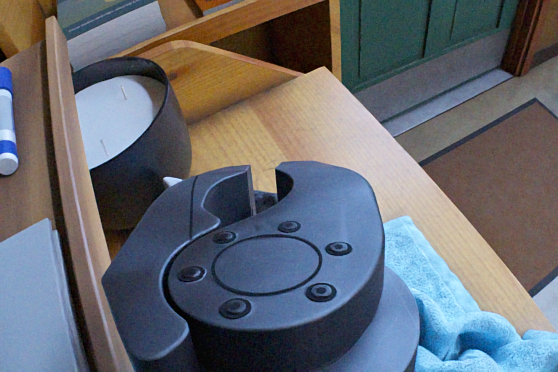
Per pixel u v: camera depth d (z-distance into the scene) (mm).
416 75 1411
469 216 1258
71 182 203
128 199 353
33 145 252
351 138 497
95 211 219
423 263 381
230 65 510
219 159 504
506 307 351
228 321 68
